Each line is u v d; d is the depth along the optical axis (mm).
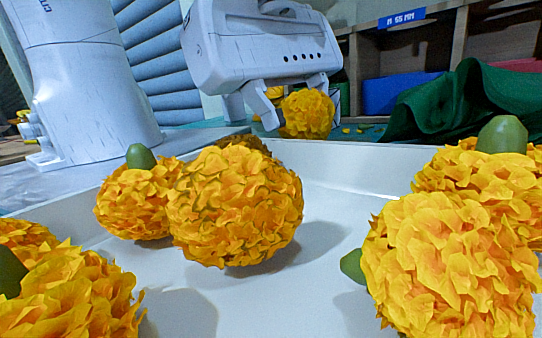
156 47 1003
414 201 58
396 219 57
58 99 287
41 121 307
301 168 187
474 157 87
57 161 297
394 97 330
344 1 462
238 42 201
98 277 64
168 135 445
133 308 67
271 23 235
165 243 133
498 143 86
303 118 237
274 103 499
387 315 56
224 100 576
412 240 50
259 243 92
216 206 78
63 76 284
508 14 321
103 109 306
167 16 892
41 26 266
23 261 67
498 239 51
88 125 301
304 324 78
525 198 76
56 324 50
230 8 199
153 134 363
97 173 256
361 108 383
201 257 89
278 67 226
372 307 81
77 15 276
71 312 52
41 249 70
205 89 203
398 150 144
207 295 95
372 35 382
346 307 82
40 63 280
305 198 160
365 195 153
